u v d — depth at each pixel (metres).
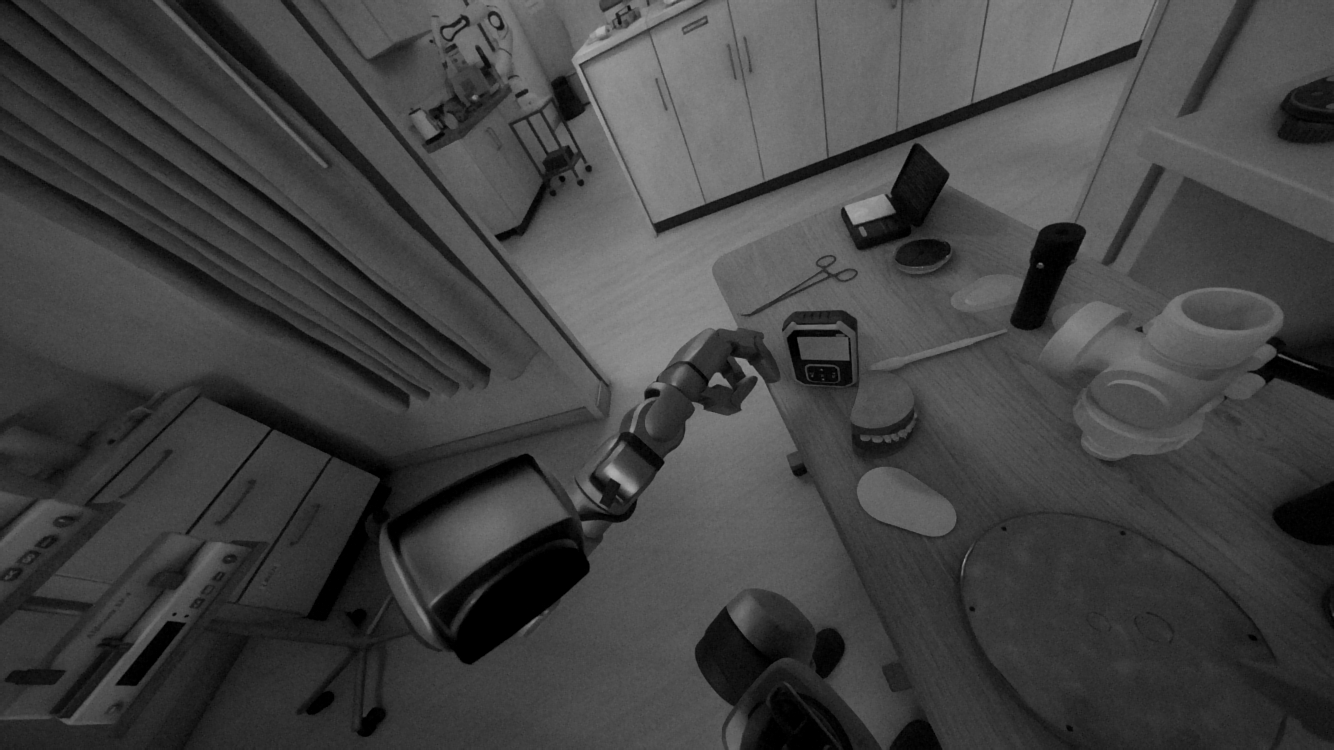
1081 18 1.926
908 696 0.882
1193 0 0.825
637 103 2.135
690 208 2.589
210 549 0.969
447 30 3.077
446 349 1.220
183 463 1.318
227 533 1.373
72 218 0.825
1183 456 0.308
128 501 1.193
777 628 0.461
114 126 0.727
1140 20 1.939
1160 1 0.884
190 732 1.496
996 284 0.468
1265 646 0.226
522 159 3.947
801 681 0.370
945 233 0.554
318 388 1.587
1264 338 0.207
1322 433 0.288
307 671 1.492
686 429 1.579
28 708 0.761
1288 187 0.374
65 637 0.827
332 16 2.907
